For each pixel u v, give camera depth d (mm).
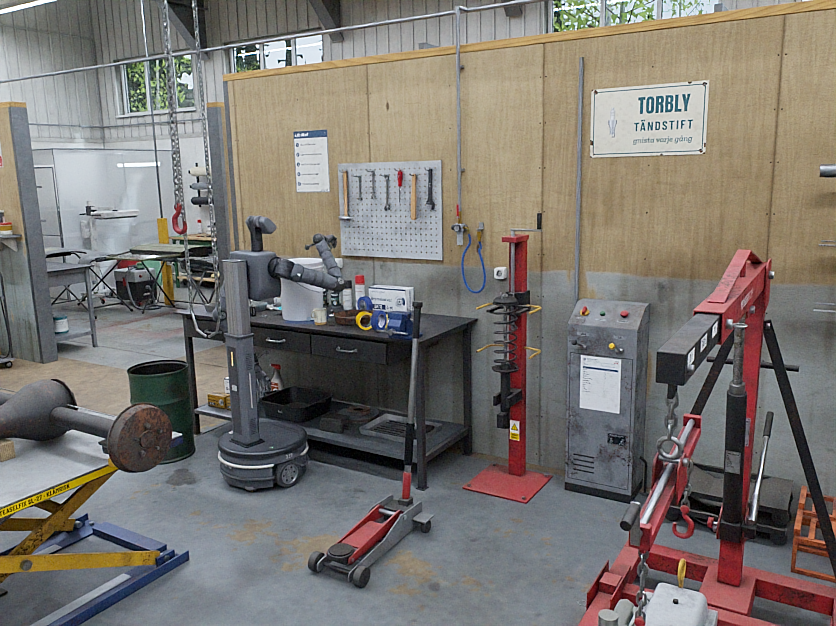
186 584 3231
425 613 2979
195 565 3387
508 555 3411
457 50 4182
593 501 3943
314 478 4324
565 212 4064
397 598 3088
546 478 4221
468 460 4540
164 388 4511
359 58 4592
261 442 4207
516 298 4045
